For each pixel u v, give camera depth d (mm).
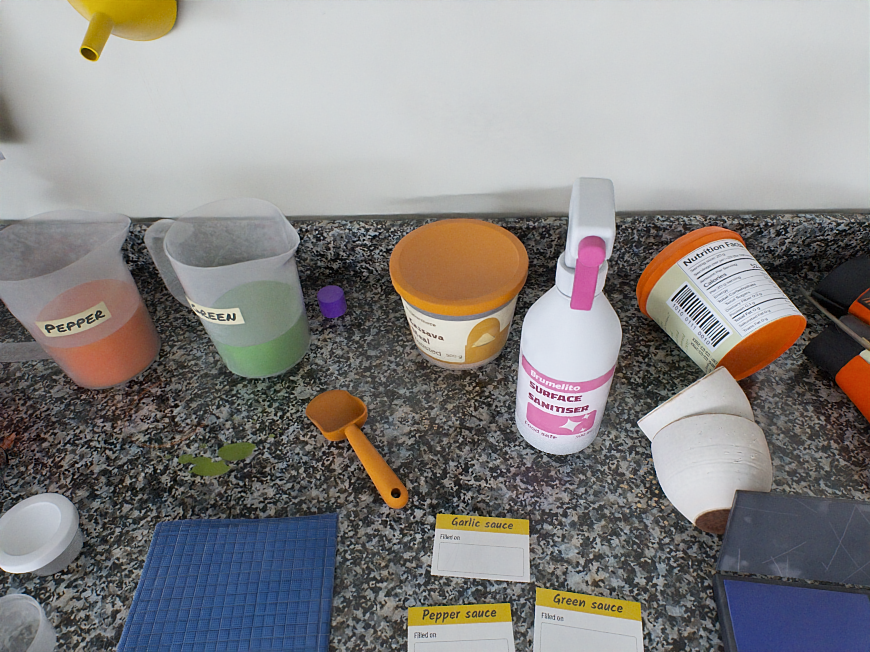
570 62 543
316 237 664
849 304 590
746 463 421
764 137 587
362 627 429
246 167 636
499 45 535
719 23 514
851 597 416
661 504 485
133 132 612
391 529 481
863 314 577
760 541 415
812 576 421
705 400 451
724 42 525
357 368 603
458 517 484
